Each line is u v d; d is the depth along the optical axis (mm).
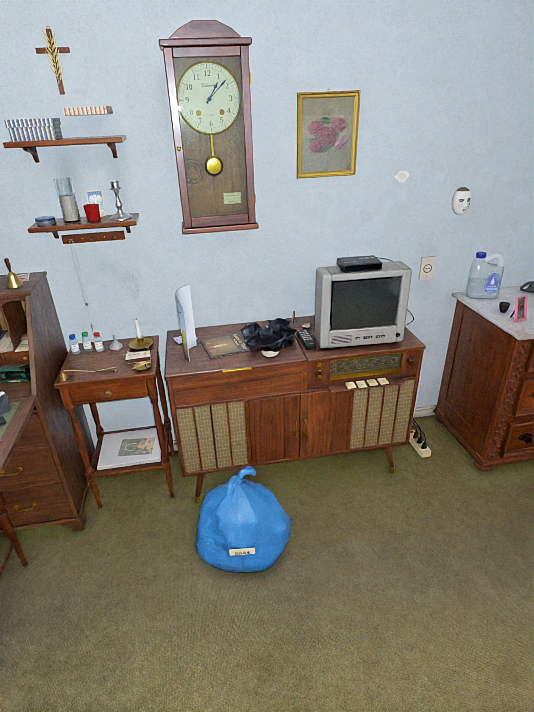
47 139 1603
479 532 1983
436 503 2134
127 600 1765
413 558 1882
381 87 1831
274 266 2120
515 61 1869
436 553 1899
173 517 2118
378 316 1872
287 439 2066
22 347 1878
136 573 1868
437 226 2162
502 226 2220
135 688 1494
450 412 2538
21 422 1549
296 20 1674
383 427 2139
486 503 2123
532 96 1947
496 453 2245
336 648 1581
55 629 1676
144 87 1695
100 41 1607
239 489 1765
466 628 1625
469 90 1893
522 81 1911
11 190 1785
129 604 1751
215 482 2307
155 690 1487
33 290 1768
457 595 1735
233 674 1521
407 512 2094
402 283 1815
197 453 2025
